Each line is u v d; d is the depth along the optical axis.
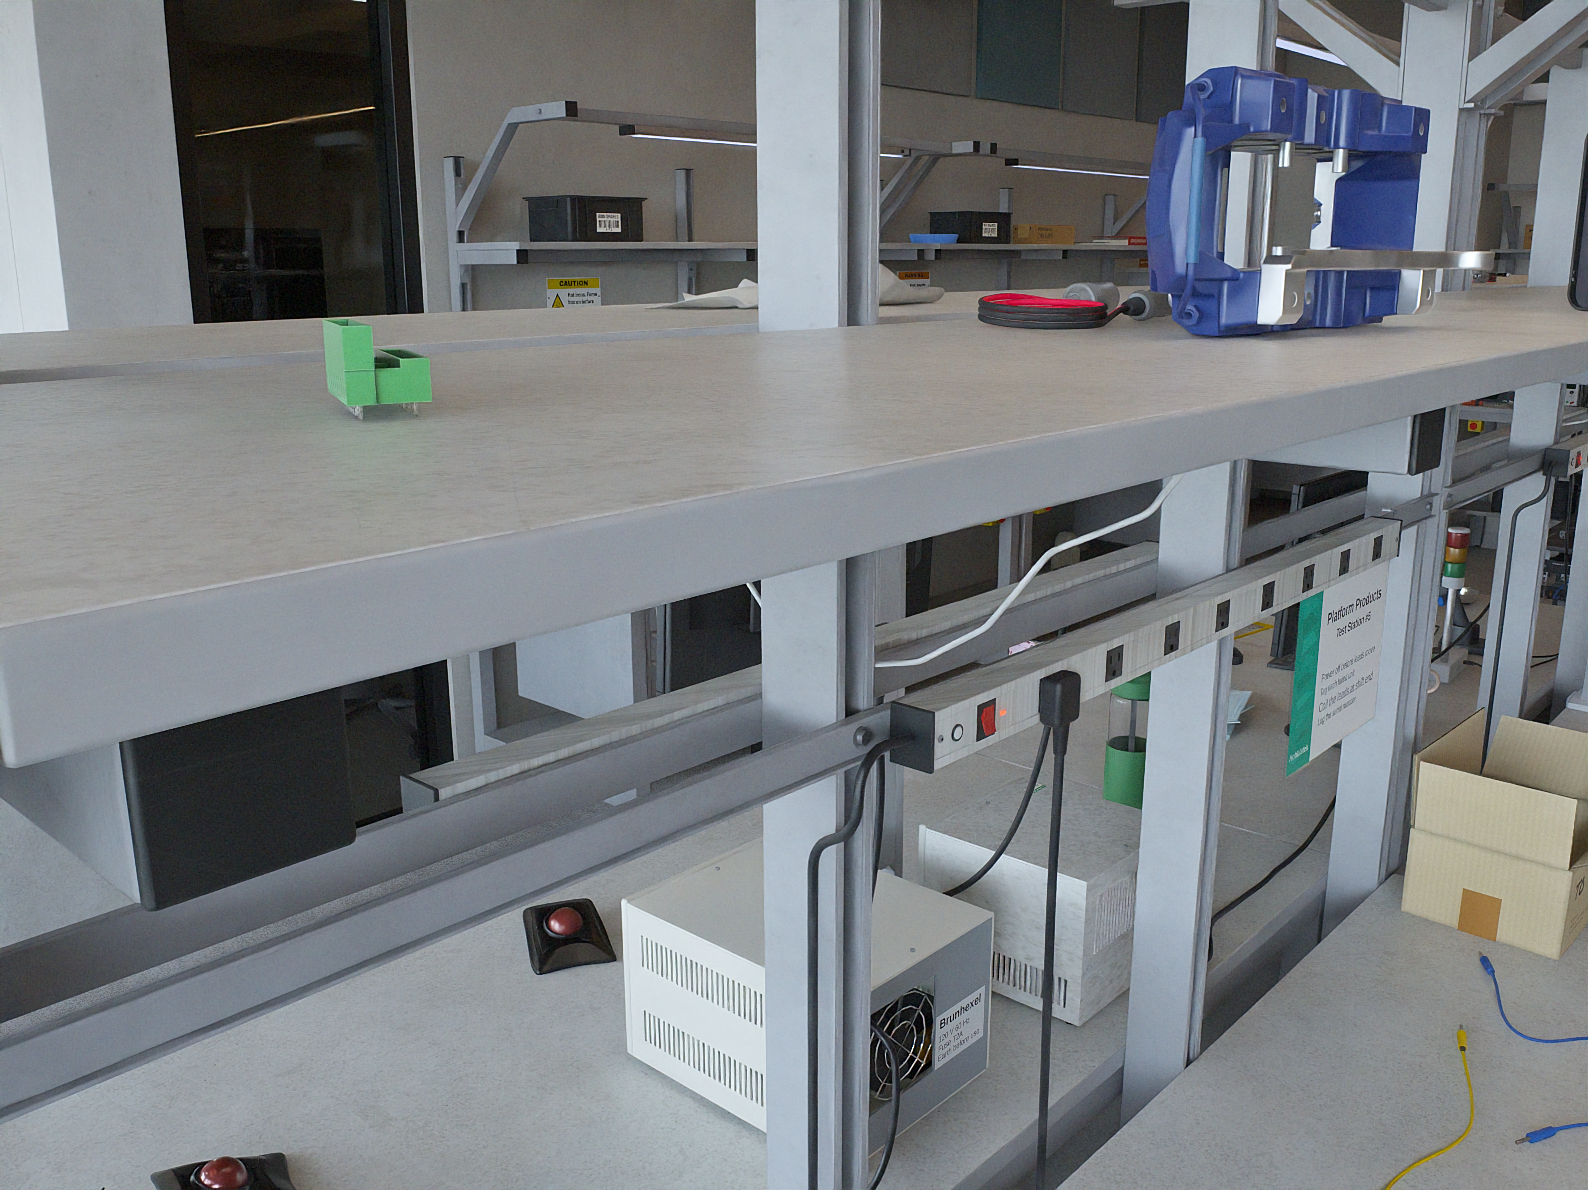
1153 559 1.376
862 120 0.848
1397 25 7.037
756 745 4.625
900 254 4.863
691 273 4.393
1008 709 0.974
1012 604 1.199
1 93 3.112
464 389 0.457
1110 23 6.041
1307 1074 1.437
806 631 0.909
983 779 2.266
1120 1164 1.298
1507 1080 1.419
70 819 0.228
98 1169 1.290
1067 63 5.847
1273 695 2.685
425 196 3.700
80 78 3.005
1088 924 1.494
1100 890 1.502
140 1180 1.275
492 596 0.218
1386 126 0.800
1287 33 2.144
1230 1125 1.354
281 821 0.225
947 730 0.920
